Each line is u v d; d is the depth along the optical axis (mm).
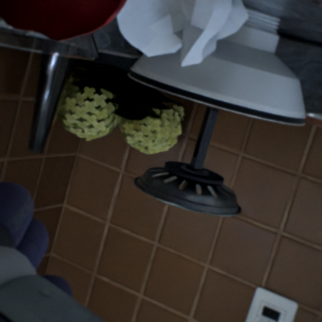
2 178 1132
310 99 613
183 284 1226
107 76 1028
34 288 126
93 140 1294
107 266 1295
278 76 387
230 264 1185
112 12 199
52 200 1290
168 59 388
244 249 1172
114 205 1281
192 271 1217
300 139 1119
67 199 1327
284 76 391
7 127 1099
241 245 1174
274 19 405
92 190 1301
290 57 626
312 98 612
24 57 1079
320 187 1109
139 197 1257
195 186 415
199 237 1208
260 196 1154
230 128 1172
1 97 1062
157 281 1249
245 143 1161
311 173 1114
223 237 1188
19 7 209
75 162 1315
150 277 1255
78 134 1069
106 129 1057
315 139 1109
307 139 1114
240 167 1168
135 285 1270
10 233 170
